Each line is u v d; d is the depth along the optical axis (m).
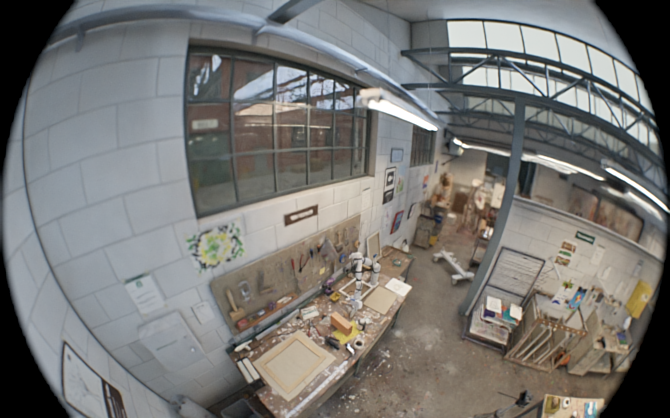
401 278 3.502
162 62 0.591
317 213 1.912
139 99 0.582
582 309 1.094
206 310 1.193
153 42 0.486
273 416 1.354
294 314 1.952
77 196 0.408
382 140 2.534
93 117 0.390
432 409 1.360
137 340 0.731
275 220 1.547
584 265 1.156
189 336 0.960
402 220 4.026
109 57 0.317
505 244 2.116
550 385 0.838
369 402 1.587
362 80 1.889
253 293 1.492
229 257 1.290
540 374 1.124
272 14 0.880
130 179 0.671
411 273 3.991
